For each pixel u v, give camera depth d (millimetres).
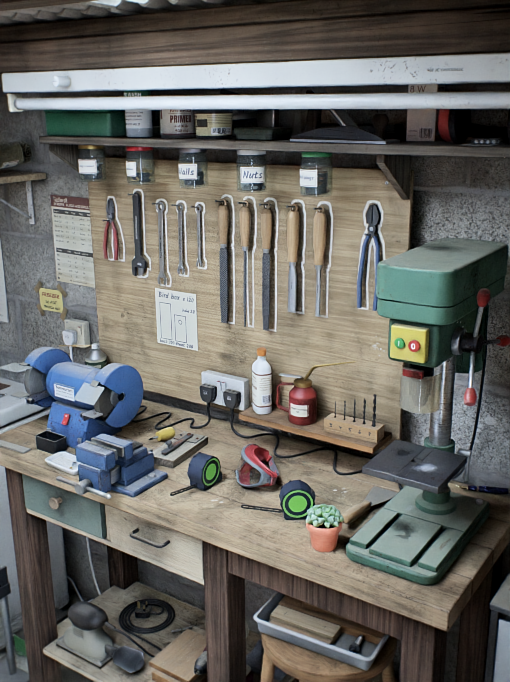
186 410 2401
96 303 2424
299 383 1968
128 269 2310
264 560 1657
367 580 1525
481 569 1570
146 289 2290
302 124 1932
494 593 1859
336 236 1892
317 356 2010
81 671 2255
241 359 2154
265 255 1993
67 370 2137
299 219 1917
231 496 1853
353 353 1947
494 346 1799
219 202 2036
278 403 2033
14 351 2811
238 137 1810
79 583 2942
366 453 2070
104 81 1630
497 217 1720
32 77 1745
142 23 1547
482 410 1855
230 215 2053
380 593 1506
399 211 1784
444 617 1437
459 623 2038
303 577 1607
